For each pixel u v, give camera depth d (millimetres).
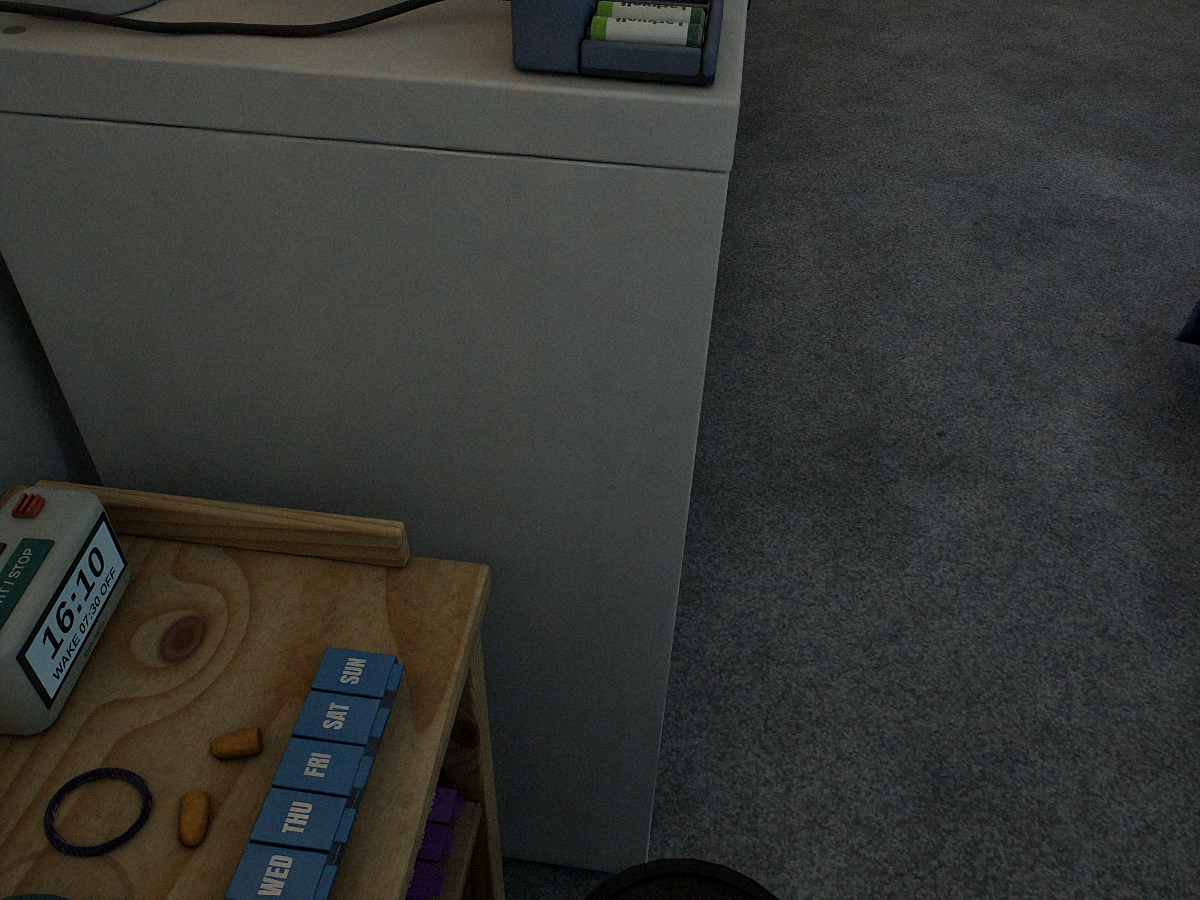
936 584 1235
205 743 495
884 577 1242
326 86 452
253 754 488
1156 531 1309
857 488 1356
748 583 1230
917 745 1071
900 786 1036
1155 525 1317
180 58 453
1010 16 2692
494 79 443
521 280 508
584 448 580
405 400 574
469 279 511
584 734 786
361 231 501
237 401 593
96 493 577
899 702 1110
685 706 1100
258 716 507
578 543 636
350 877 448
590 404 557
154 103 469
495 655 730
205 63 452
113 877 446
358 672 499
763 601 1210
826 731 1081
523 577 666
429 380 561
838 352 1579
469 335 536
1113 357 1585
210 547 589
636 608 672
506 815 893
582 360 537
